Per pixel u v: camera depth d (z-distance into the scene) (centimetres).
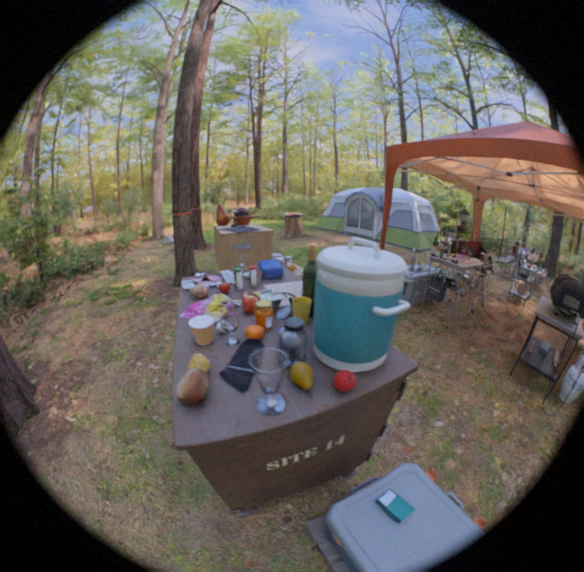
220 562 42.7
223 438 42.6
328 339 64.1
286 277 147.2
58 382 125.3
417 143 183.3
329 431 60.1
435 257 243.8
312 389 58.7
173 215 328.1
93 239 937.4
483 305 283.5
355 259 56.9
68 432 86.0
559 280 105.5
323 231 1016.8
